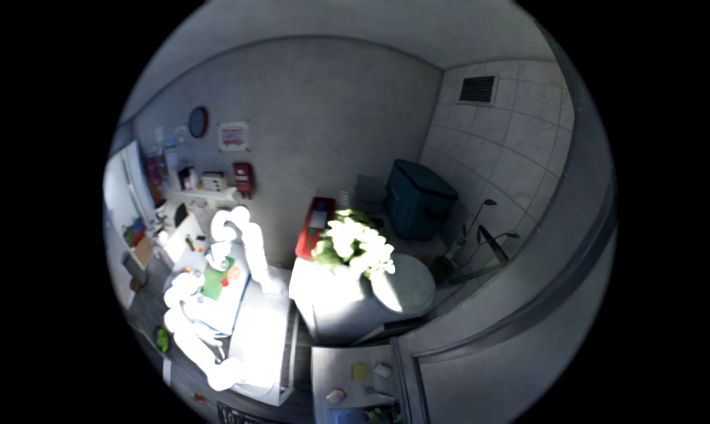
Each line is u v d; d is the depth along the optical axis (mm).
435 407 91
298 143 825
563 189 51
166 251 509
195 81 309
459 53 324
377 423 157
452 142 625
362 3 165
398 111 763
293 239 1290
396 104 736
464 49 274
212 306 576
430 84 649
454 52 336
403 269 362
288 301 899
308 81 608
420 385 174
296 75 571
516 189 299
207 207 970
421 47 413
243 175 841
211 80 385
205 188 734
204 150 679
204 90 405
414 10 157
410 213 481
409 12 177
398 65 582
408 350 278
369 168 975
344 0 147
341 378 440
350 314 432
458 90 515
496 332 105
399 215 543
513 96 226
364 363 535
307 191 1028
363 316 461
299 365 878
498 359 69
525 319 70
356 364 507
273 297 882
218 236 544
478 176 473
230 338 791
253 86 543
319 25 320
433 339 216
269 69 503
